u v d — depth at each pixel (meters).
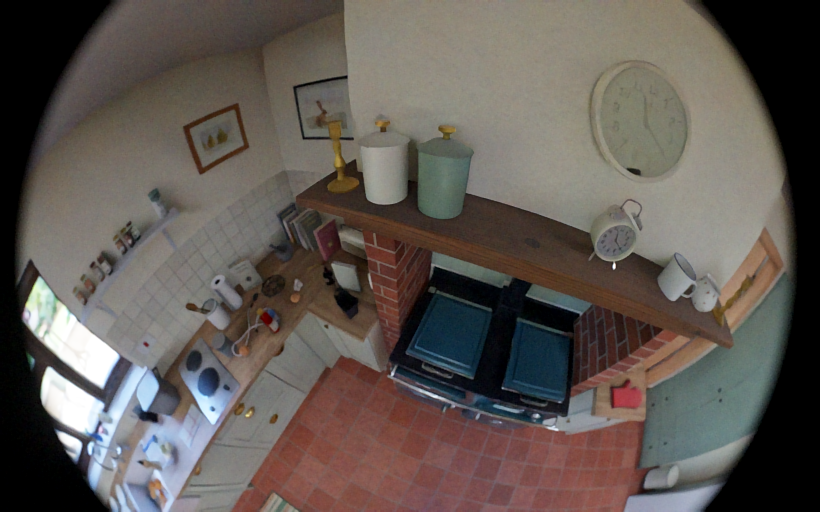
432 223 0.423
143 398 0.420
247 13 0.298
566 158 0.345
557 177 0.380
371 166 0.410
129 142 0.351
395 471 1.139
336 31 0.622
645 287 0.291
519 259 0.357
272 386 1.062
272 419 1.060
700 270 0.239
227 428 0.710
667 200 0.247
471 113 0.379
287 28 0.589
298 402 1.347
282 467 1.049
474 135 0.408
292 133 1.141
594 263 0.344
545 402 0.807
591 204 0.372
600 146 0.266
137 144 0.399
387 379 1.700
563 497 0.743
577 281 0.321
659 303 0.257
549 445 1.149
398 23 0.285
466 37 0.269
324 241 1.348
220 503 0.477
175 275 0.800
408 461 1.201
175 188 0.695
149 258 0.628
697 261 0.239
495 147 0.406
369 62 0.371
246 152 1.043
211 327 1.011
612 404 0.649
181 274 0.838
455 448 1.263
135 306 0.548
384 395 1.599
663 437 0.558
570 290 0.473
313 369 1.476
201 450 0.484
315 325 1.370
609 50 0.154
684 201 0.214
